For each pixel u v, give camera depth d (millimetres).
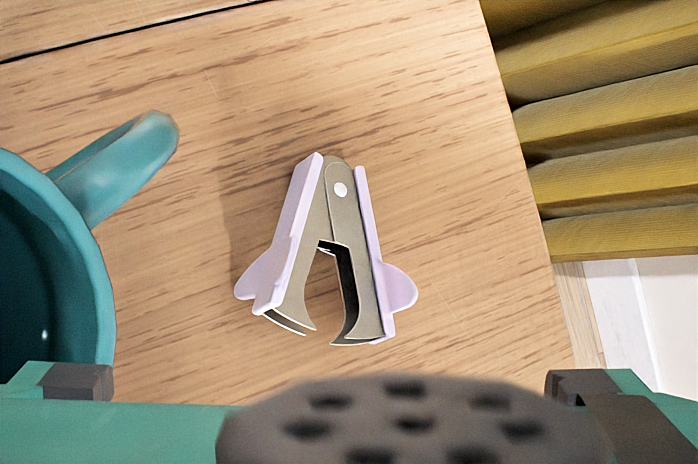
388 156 365
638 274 1336
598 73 1077
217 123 335
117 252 316
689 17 916
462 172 380
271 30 346
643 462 95
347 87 359
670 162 1006
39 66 307
